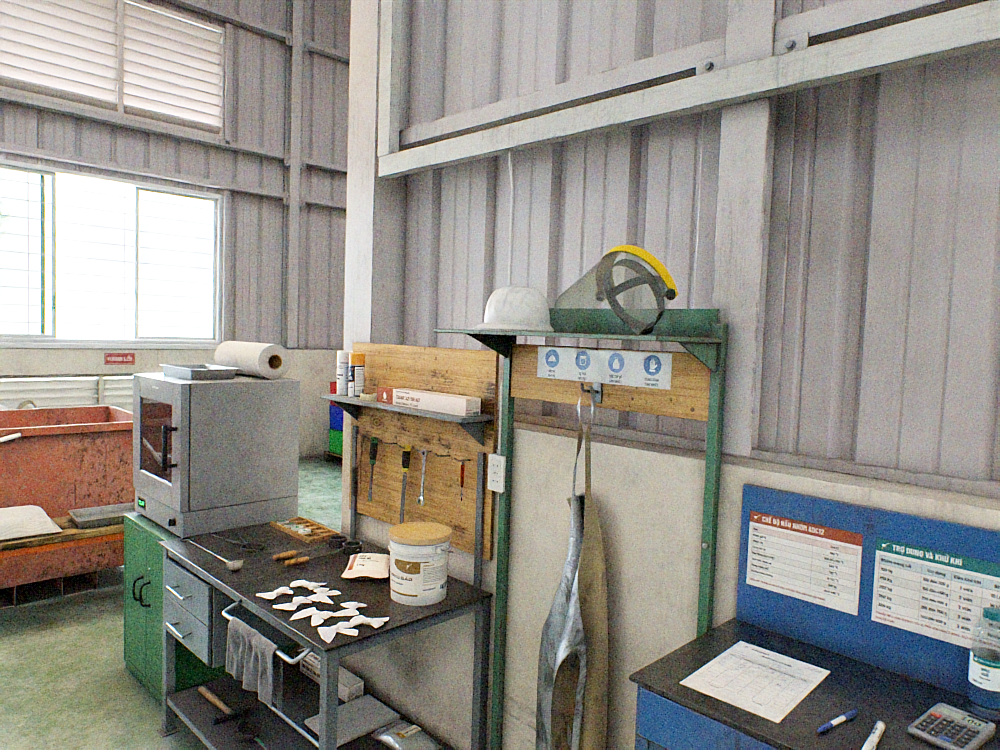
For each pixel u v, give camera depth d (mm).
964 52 1456
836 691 1477
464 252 2823
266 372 3365
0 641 3763
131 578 3422
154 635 3211
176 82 7936
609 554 2137
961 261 1620
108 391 7603
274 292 8963
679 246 2136
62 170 7144
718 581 1884
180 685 3100
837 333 1823
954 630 1485
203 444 3112
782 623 1746
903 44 1505
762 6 1777
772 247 1923
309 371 9202
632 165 2261
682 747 1430
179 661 3090
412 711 2844
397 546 2371
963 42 1428
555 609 2163
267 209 8822
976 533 1455
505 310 2078
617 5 2281
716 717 1372
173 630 2733
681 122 2124
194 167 8162
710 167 2060
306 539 3010
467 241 2810
